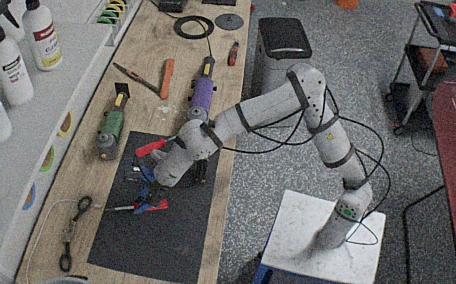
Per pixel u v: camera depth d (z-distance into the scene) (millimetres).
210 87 1457
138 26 1894
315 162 2322
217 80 1592
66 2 1227
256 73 2547
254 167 2303
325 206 1315
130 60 1688
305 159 2343
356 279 1065
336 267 1114
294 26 2383
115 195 1162
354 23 3562
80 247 1008
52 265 946
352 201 977
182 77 1605
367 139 2453
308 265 1131
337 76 2959
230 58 1664
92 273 944
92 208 1119
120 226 1075
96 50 937
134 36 1828
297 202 1335
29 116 760
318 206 1317
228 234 1950
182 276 955
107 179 1209
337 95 2792
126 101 1449
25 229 1016
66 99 803
